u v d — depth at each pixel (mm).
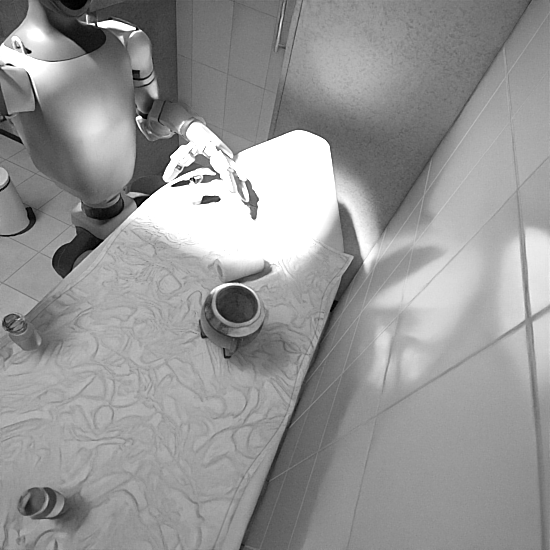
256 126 1835
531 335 276
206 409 481
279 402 507
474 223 490
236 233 683
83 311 528
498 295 348
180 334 538
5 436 417
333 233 739
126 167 749
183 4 1538
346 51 897
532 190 374
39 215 1713
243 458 454
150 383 487
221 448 456
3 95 487
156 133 777
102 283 562
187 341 534
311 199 790
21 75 493
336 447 646
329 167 877
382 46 859
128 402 467
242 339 463
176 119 672
